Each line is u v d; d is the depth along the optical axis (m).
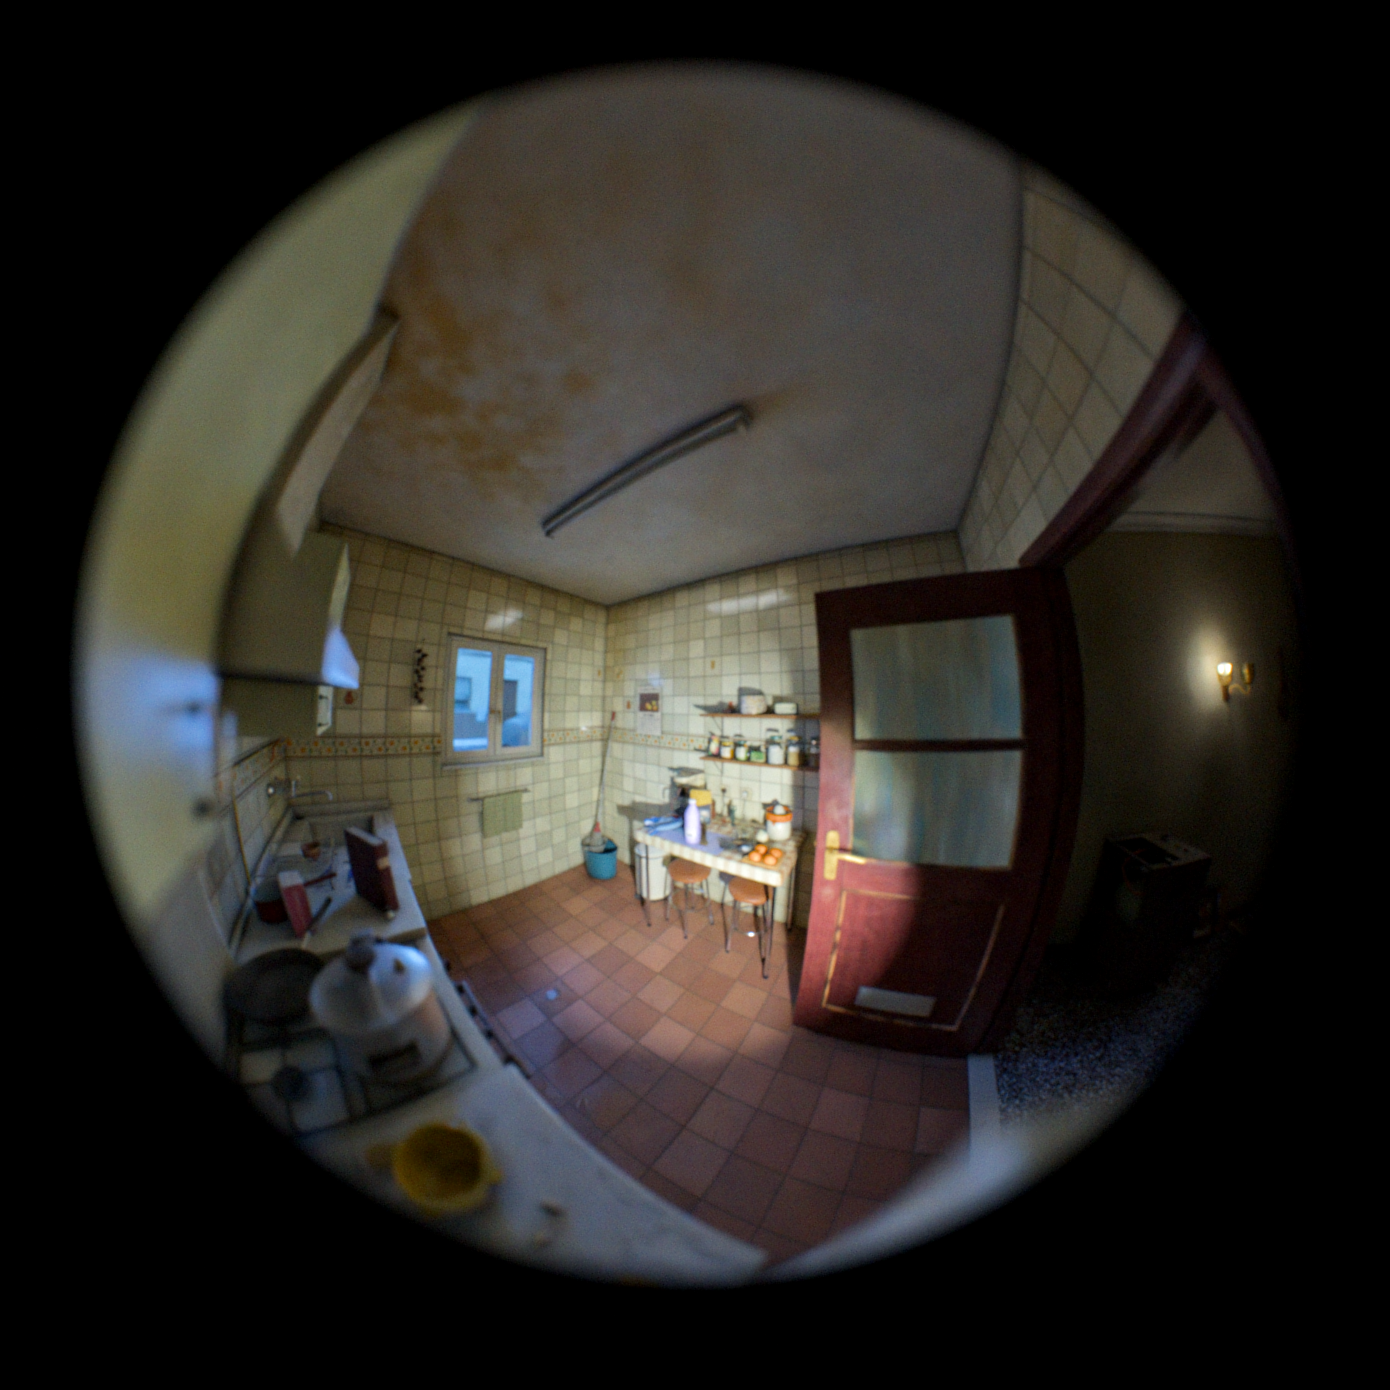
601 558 1.906
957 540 1.318
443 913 1.355
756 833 1.664
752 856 1.330
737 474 1.139
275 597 0.161
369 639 1.248
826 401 0.738
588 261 0.327
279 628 0.167
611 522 1.492
